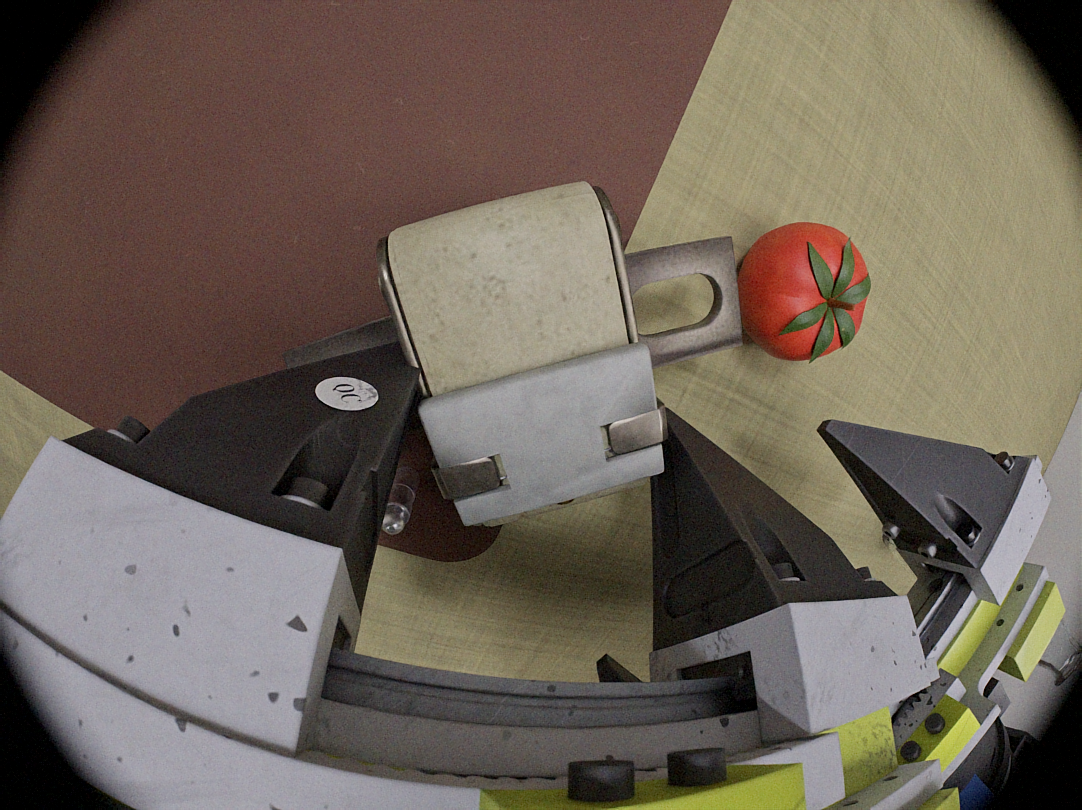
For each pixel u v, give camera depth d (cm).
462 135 12.6
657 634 7.7
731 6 11.5
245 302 13.5
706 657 6.1
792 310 12.8
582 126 13.0
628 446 8.6
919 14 11.1
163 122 10.0
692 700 5.1
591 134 13.1
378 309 14.5
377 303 14.4
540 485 8.5
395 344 8.6
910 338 18.7
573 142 13.2
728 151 14.0
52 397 12.7
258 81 10.4
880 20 11.5
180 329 13.3
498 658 23.0
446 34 11.0
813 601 5.3
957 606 7.7
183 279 12.6
